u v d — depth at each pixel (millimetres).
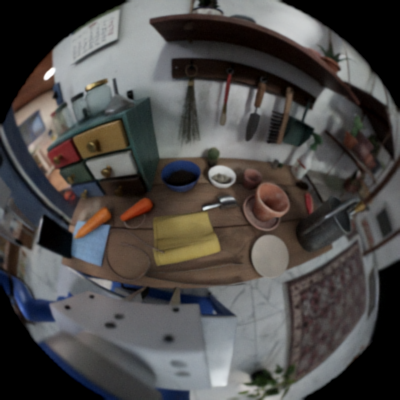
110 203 374
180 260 281
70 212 971
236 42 128
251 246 329
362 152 229
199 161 516
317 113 304
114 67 155
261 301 828
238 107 354
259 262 299
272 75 216
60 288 207
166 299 659
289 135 403
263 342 574
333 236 215
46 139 1238
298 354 357
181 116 345
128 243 307
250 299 845
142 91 268
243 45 139
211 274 284
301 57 80
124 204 376
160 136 435
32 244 632
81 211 341
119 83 215
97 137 194
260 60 185
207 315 302
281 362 355
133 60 159
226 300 845
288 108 287
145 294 167
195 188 431
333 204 265
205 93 309
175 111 357
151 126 362
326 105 251
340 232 192
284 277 944
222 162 523
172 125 403
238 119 396
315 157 525
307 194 454
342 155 466
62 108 111
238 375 340
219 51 175
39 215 573
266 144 490
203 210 375
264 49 127
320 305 684
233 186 449
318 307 676
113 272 251
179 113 365
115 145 227
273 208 366
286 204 312
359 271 769
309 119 343
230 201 407
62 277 241
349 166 535
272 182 482
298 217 393
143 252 296
